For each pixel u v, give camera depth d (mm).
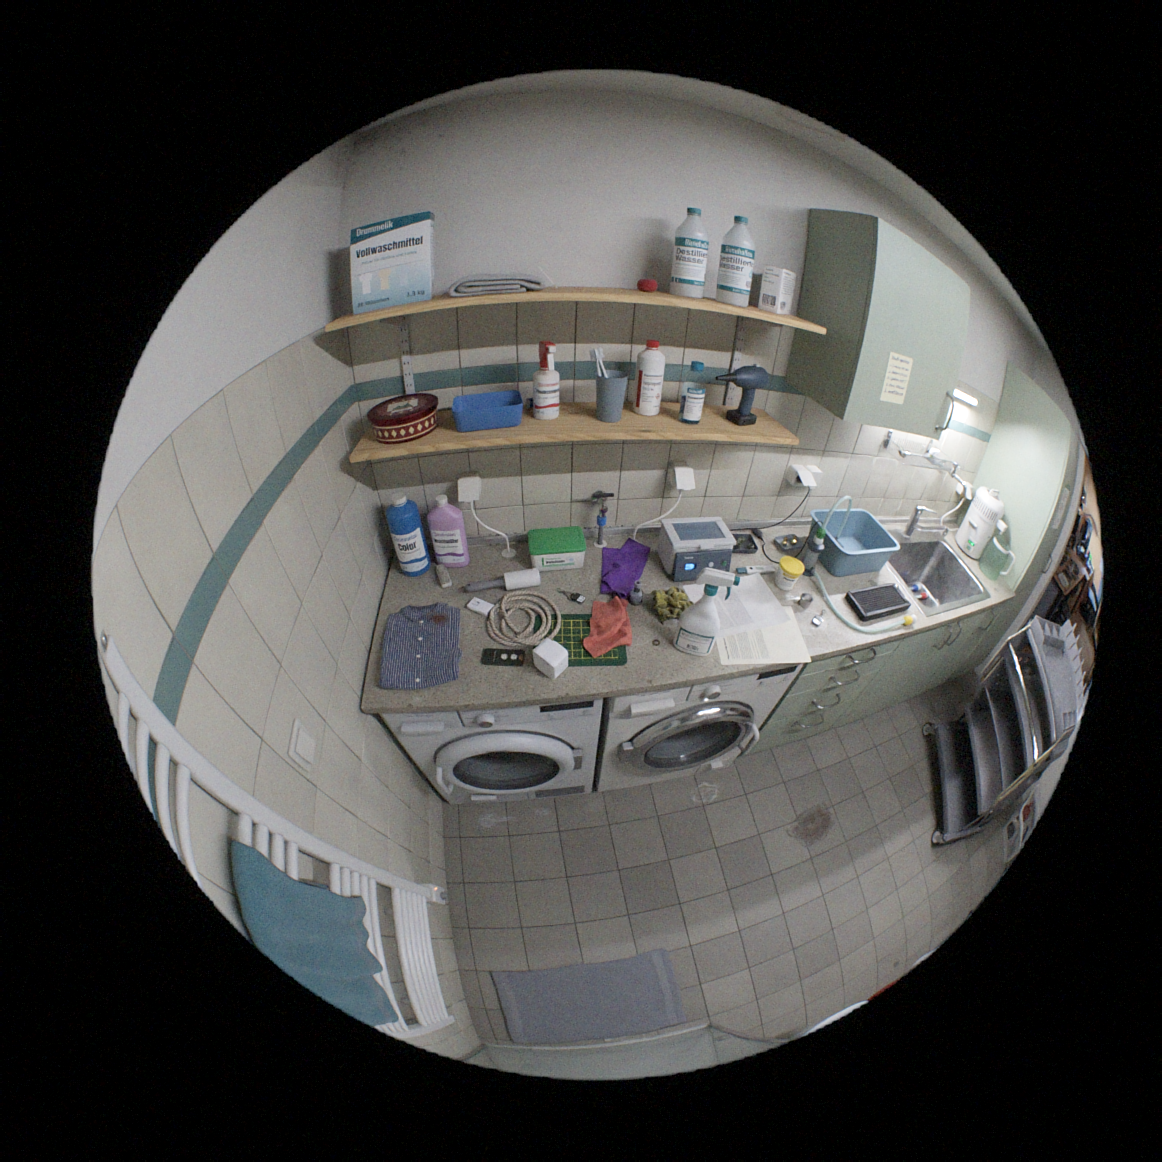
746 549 1413
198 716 333
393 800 1010
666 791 1638
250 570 524
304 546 729
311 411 732
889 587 1302
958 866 1075
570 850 1429
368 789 863
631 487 1359
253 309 419
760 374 975
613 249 850
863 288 710
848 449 1377
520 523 1379
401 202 639
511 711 1045
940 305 685
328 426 830
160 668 269
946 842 1231
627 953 1098
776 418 1256
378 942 478
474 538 1370
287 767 537
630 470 1315
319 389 757
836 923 1084
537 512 1362
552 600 1224
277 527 619
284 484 641
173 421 289
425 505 1263
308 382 697
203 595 390
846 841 1391
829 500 1537
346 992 229
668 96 447
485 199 696
